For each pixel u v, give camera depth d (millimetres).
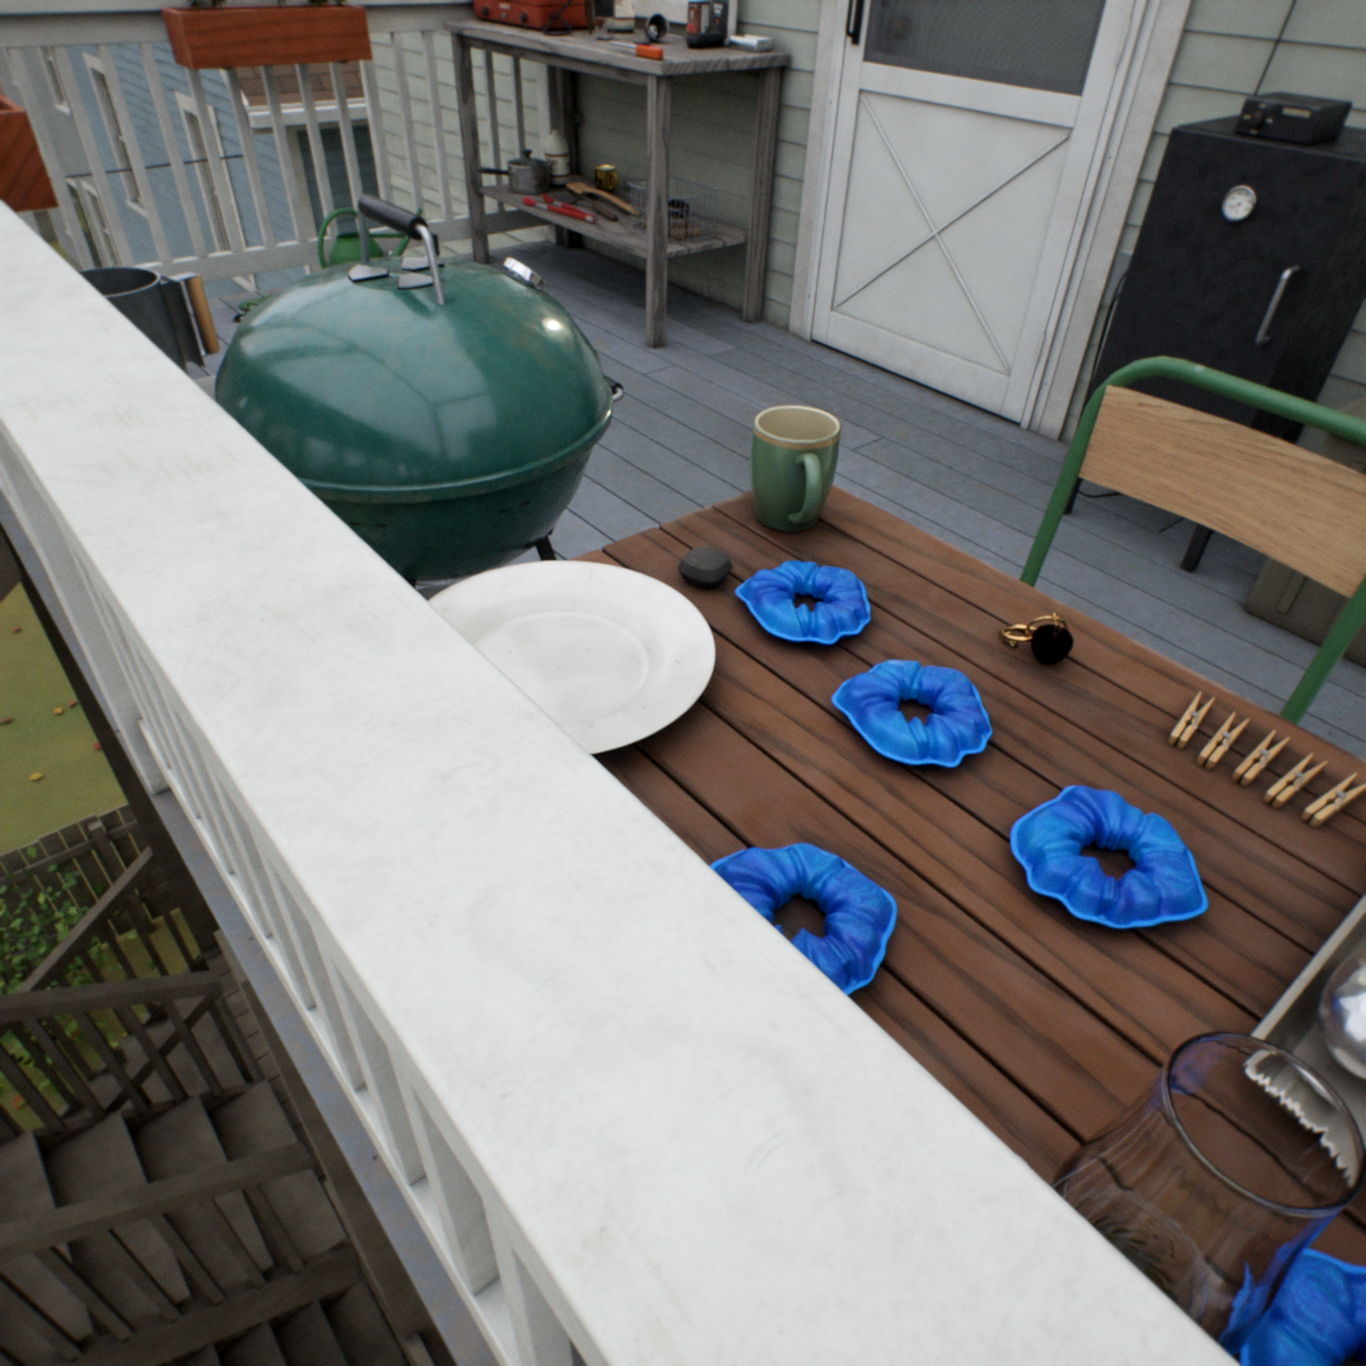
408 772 378
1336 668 2033
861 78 2904
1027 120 2579
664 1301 237
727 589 901
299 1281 3750
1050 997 570
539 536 1280
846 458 2745
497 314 1124
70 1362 3096
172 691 429
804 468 928
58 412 625
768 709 767
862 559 950
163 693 981
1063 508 1238
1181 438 1106
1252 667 2027
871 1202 257
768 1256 246
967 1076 530
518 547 1254
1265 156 1850
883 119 2912
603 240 3396
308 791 368
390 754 386
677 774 707
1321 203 1811
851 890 592
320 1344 5520
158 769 1626
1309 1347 414
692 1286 240
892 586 913
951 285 2953
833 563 942
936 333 3062
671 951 317
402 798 367
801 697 780
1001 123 2637
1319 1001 533
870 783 706
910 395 3119
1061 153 2544
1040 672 816
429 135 5019
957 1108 278
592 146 4036
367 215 1144
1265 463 1047
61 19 2930
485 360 1079
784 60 3084
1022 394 2897
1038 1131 507
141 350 712
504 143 4522
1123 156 2430
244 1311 3606
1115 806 655
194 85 3228
